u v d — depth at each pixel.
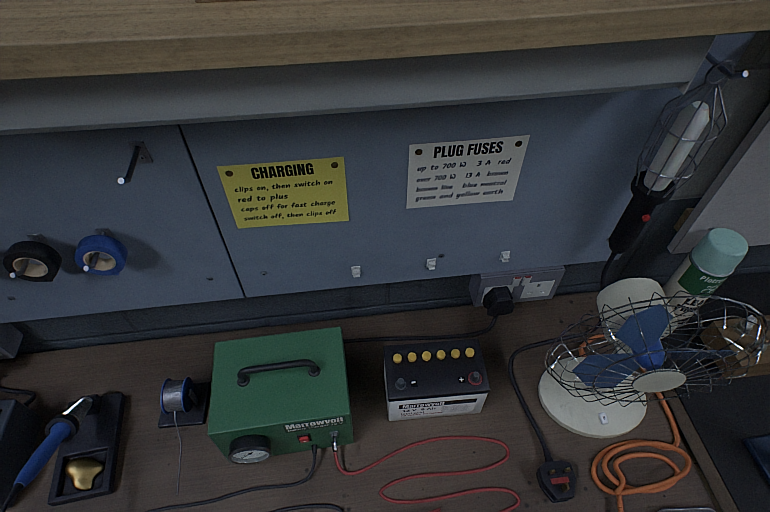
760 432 0.804
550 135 0.625
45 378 0.850
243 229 0.684
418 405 0.765
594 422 0.785
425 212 0.705
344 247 0.742
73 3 0.303
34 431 0.779
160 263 0.717
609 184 0.710
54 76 0.291
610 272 0.956
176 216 0.650
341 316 0.955
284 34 0.289
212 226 0.672
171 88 0.362
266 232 0.695
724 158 0.751
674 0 0.311
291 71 0.364
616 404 0.798
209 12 0.299
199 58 0.293
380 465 0.766
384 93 0.388
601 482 0.754
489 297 0.865
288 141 0.580
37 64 0.285
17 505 0.732
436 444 0.786
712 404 0.831
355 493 0.741
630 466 0.769
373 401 0.828
